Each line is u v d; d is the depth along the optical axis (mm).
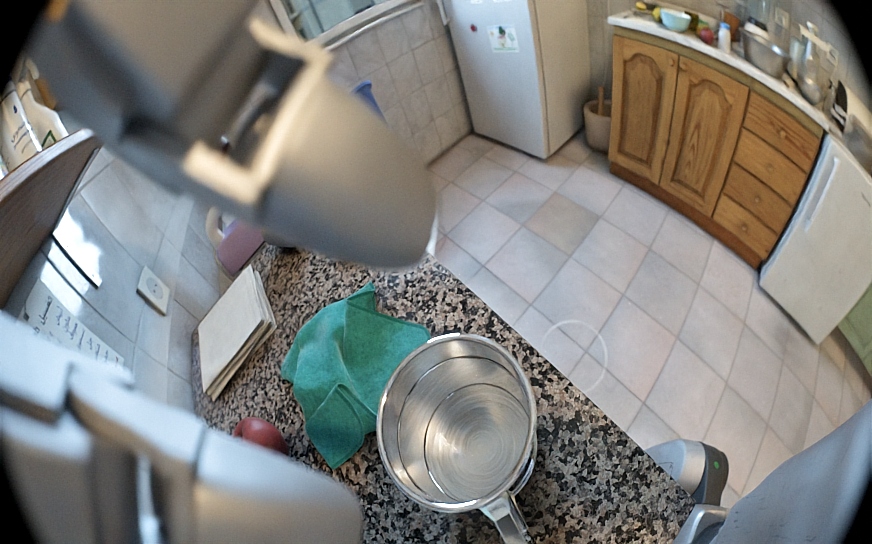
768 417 570
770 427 545
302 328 341
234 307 422
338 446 261
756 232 782
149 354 314
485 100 1778
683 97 826
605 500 175
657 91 930
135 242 392
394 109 1716
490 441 228
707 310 938
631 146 1250
